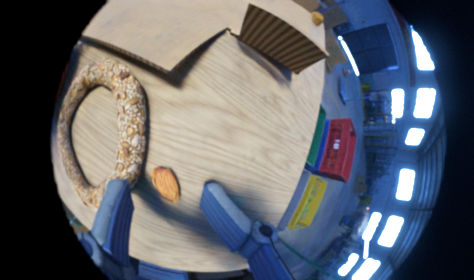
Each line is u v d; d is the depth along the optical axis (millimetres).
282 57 88
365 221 7203
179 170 74
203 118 82
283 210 130
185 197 76
